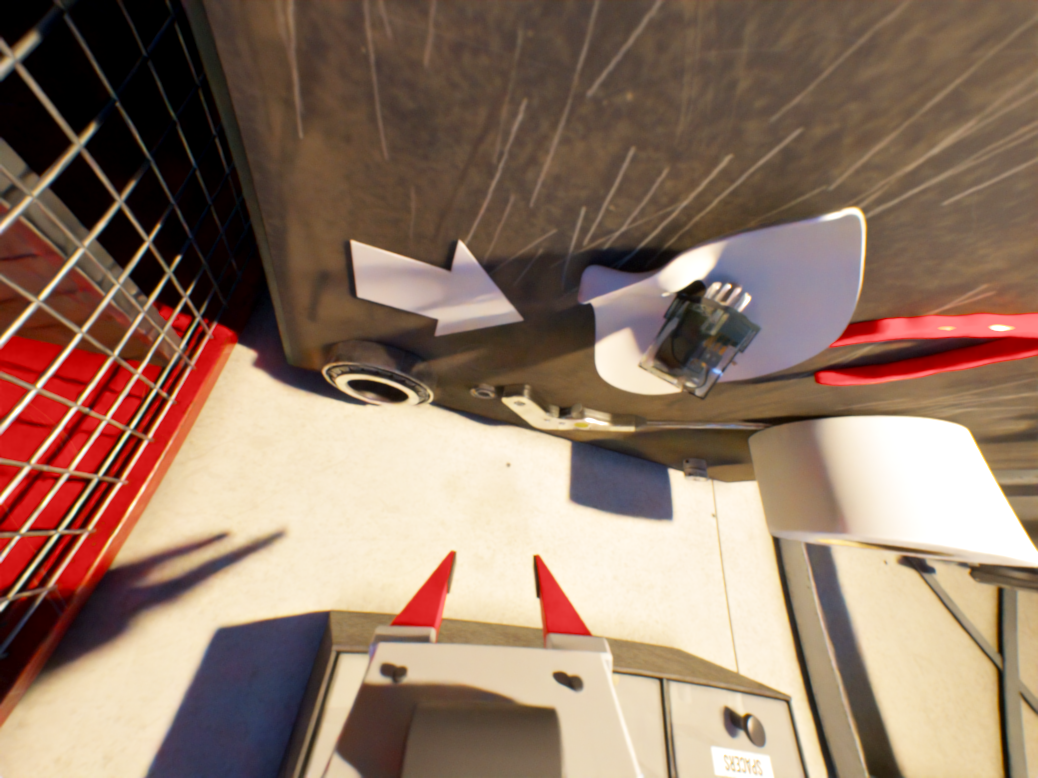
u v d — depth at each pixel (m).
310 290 0.334
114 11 0.550
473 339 0.370
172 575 0.414
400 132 0.194
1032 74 0.158
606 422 0.484
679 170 0.192
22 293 0.233
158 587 0.409
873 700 0.707
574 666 0.174
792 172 0.188
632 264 0.251
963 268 0.230
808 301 0.234
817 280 0.224
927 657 0.785
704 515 0.706
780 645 0.674
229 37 0.174
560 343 0.353
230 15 0.168
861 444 0.379
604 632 0.565
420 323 0.357
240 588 0.429
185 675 0.399
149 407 0.434
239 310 0.477
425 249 0.265
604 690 0.164
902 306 0.259
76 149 0.238
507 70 0.164
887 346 0.297
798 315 0.242
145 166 0.287
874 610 0.779
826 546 0.792
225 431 0.467
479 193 0.218
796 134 0.174
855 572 0.796
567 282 0.275
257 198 0.249
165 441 0.411
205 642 0.409
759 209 0.206
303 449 0.490
